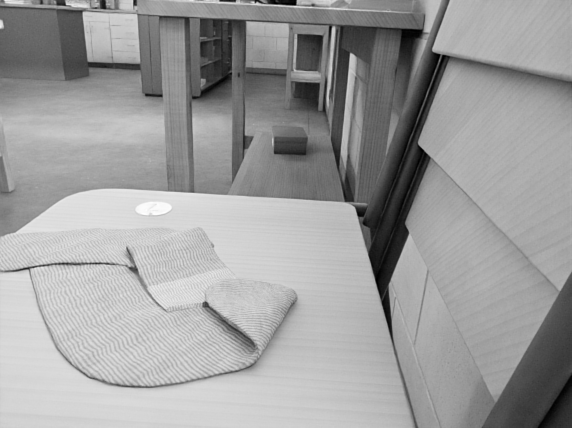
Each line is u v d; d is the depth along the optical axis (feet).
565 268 0.685
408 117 1.535
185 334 0.978
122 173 8.400
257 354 0.897
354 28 5.472
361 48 4.704
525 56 0.841
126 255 1.277
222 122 13.043
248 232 1.495
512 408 0.614
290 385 0.870
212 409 0.807
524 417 0.606
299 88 17.967
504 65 0.923
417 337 3.063
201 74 18.117
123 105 14.758
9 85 17.528
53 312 1.025
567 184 0.730
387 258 1.742
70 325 0.986
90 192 1.759
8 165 7.189
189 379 0.861
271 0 4.124
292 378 0.888
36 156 9.120
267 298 1.062
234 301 1.063
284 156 6.508
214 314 1.050
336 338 1.009
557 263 0.705
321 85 15.279
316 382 0.881
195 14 3.397
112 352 0.912
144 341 0.948
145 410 0.798
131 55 24.414
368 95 3.699
